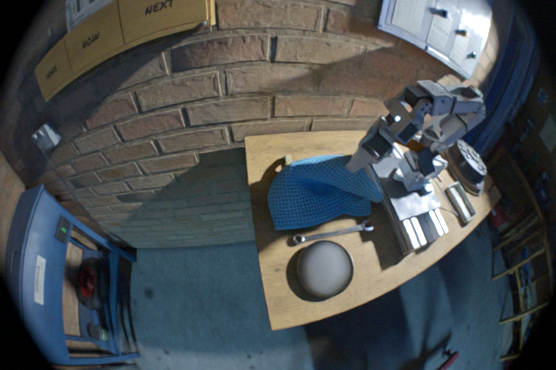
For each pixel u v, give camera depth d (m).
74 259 0.570
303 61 0.340
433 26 0.236
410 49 0.318
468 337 0.473
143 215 0.671
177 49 0.256
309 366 0.636
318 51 0.324
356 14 0.255
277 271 0.265
